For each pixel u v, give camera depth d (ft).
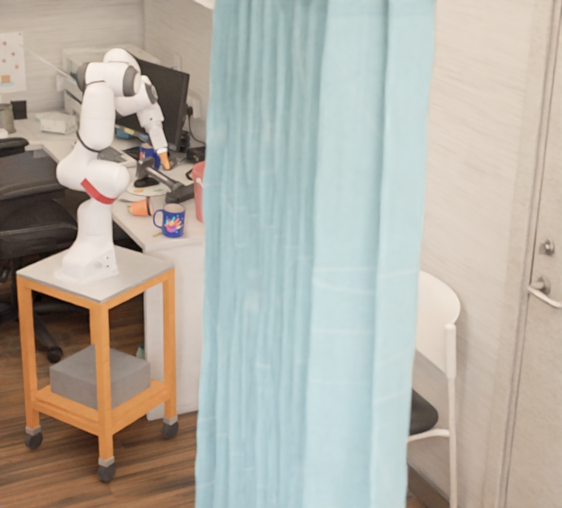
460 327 12.138
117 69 12.923
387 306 5.054
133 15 19.092
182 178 16.076
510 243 11.063
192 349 14.705
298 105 5.035
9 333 16.933
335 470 5.414
